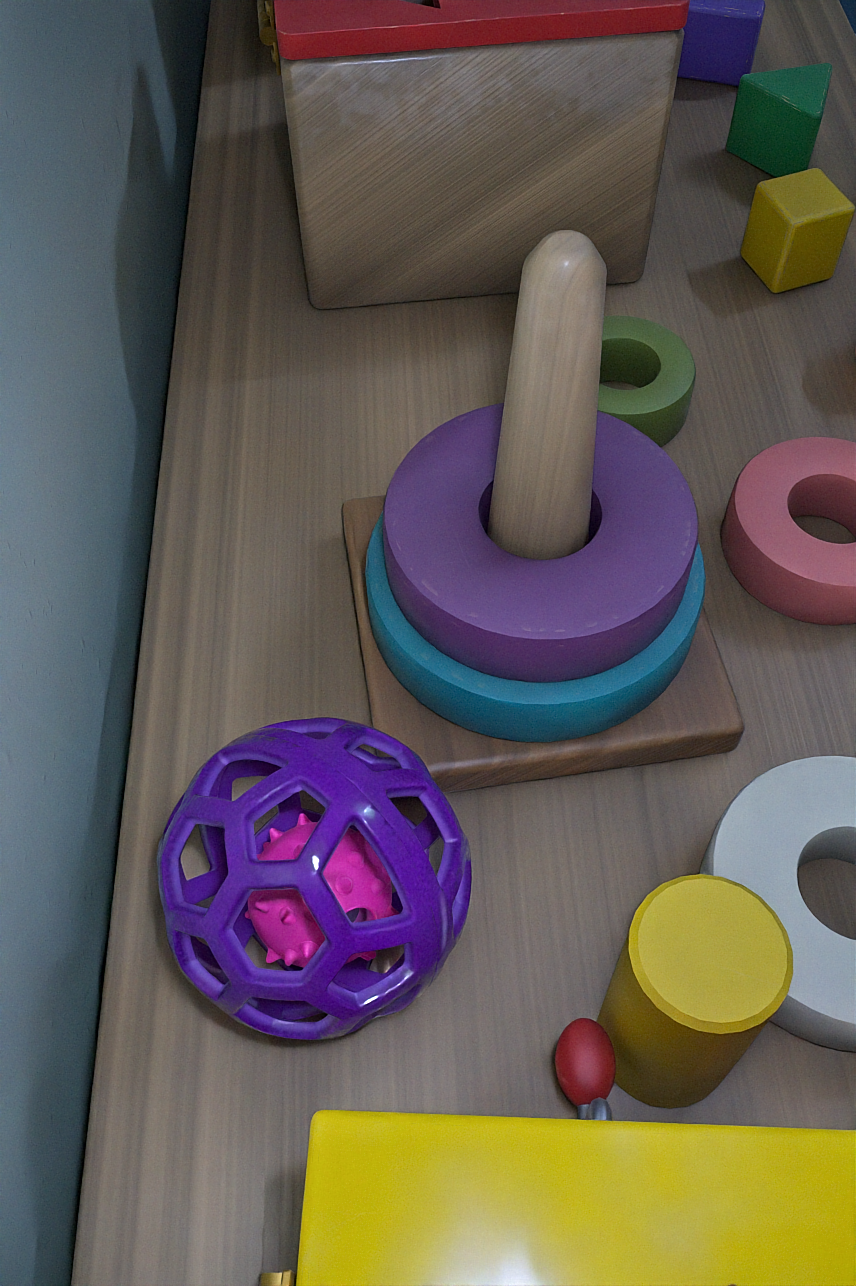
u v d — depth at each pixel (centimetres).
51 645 38.0
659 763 40.4
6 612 33.9
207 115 62.6
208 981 31.4
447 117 46.4
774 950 28.4
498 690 37.0
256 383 51.1
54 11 41.8
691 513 37.6
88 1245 32.3
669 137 60.9
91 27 47.0
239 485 47.8
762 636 43.3
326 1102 34.3
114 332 48.5
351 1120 22.0
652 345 48.4
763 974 28.1
